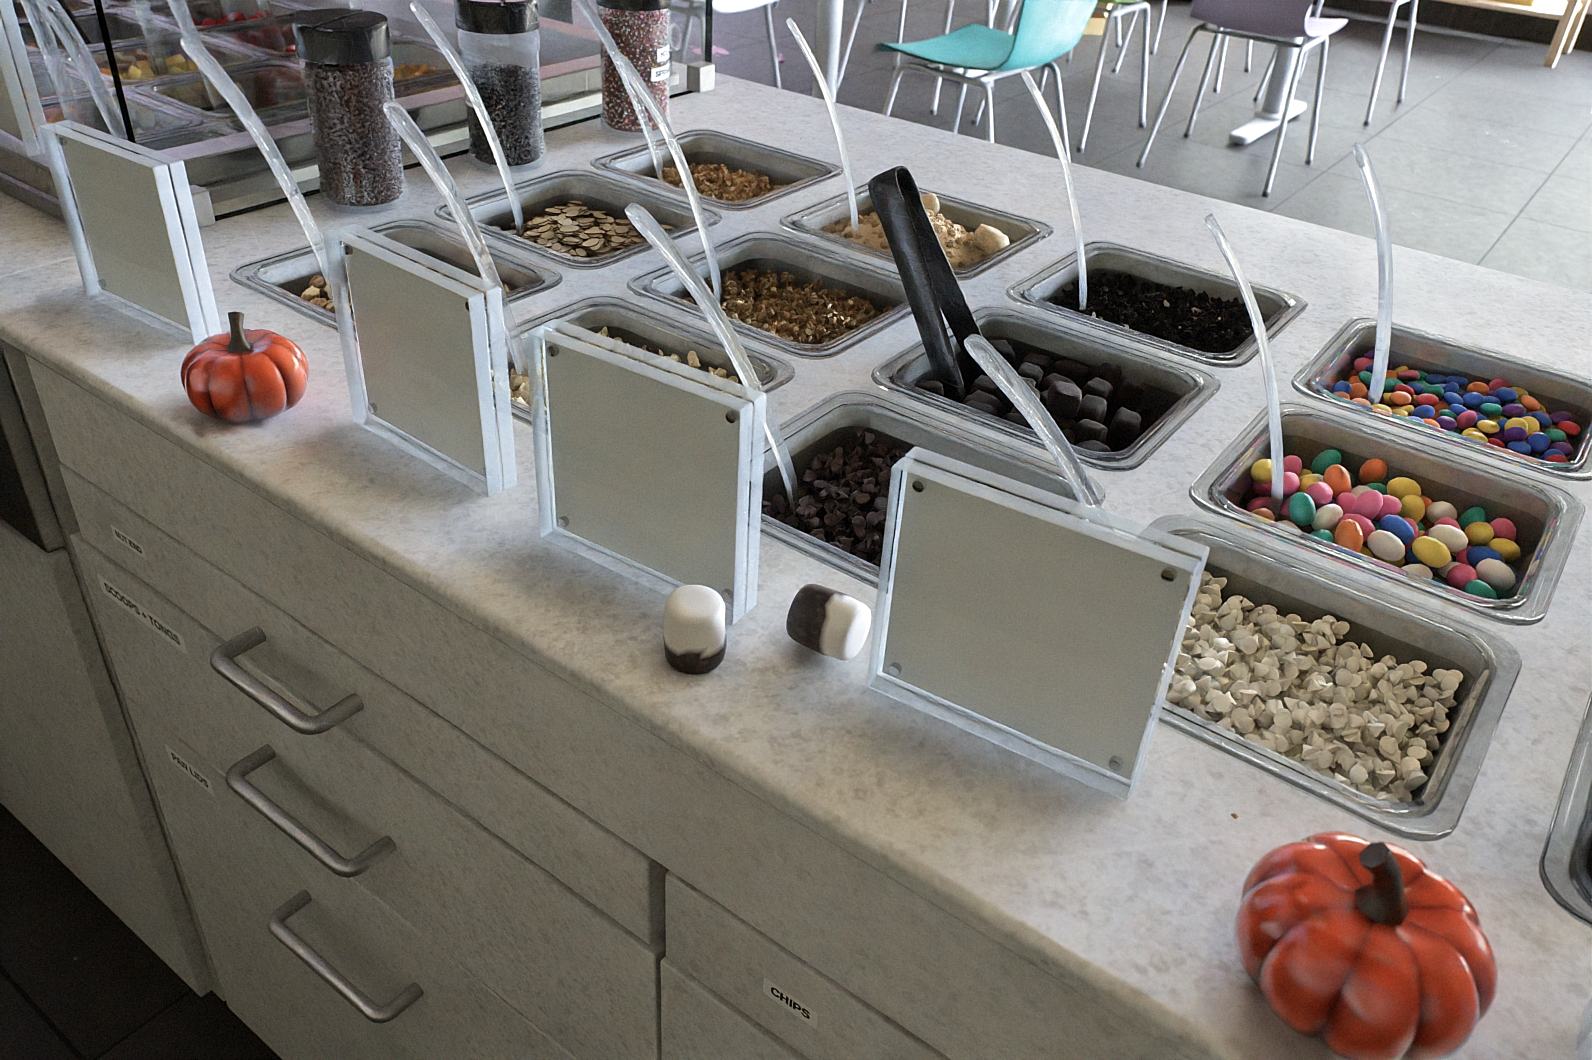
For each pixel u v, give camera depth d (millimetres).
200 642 832
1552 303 911
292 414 674
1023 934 414
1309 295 899
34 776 1232
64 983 1343
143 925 1220
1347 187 3987
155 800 1064
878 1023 528
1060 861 439
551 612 542
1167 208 1044
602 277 856
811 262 922
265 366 648
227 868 1019
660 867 602
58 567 915
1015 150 1161
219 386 640
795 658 525
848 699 505
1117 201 1052
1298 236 1004
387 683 685
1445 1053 360
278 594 719
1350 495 681
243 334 657
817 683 512
